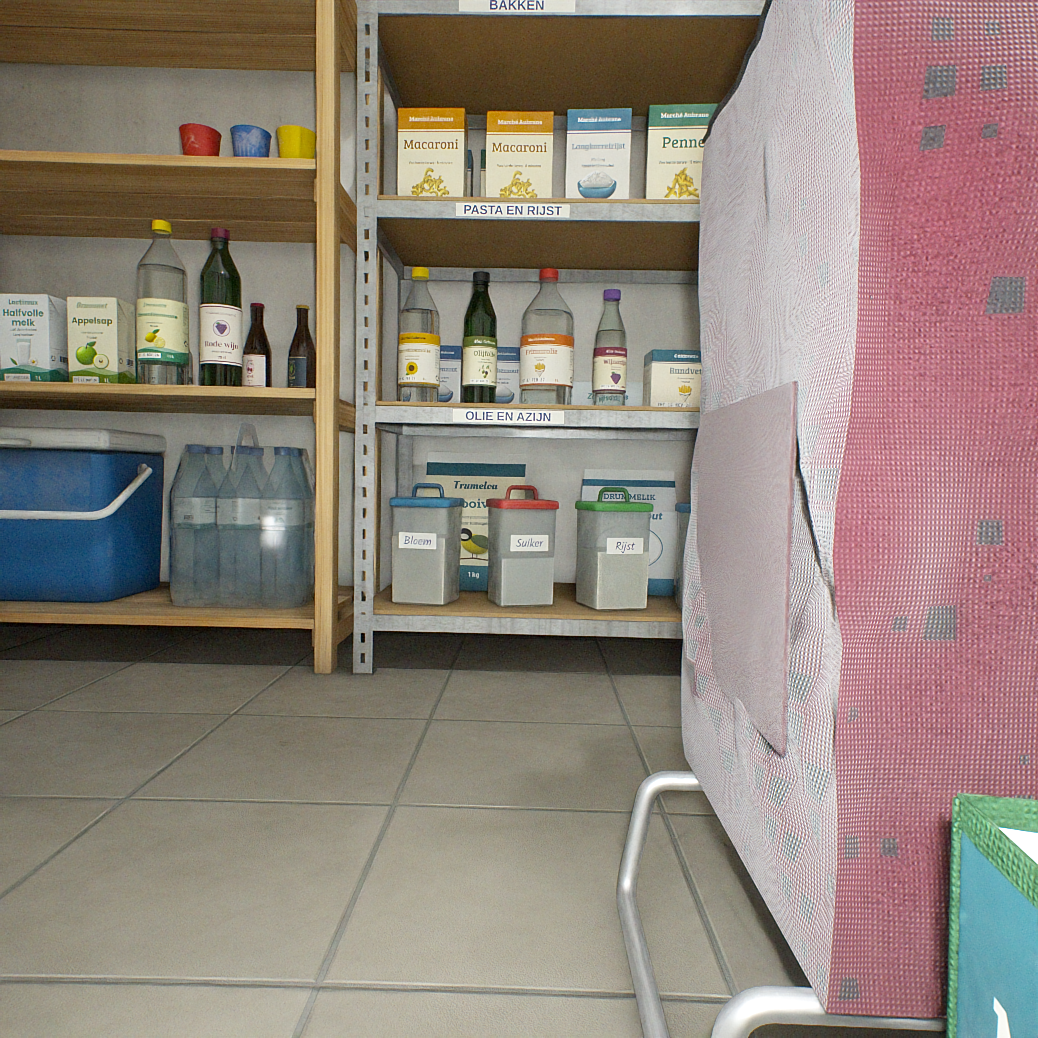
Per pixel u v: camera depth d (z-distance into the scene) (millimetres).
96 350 1461
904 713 362
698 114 1422
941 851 366
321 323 1371
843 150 369
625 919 623
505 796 886
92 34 1657
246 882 693
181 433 1845
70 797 866
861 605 351
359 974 570
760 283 509
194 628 1791
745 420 485
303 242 1791
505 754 1019
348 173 1801
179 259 1822
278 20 1580
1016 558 357
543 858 745
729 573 519
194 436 1845
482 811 846
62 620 1417
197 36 1648
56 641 1634
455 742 1061
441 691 1309
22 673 1379
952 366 353
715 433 563
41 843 761
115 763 966
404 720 1151
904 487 348
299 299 1821
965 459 355
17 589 1531
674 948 609
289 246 1814
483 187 1638
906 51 331
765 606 440
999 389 351
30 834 780
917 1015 362
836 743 358
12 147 1816
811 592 413
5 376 1460
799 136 418
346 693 1286
